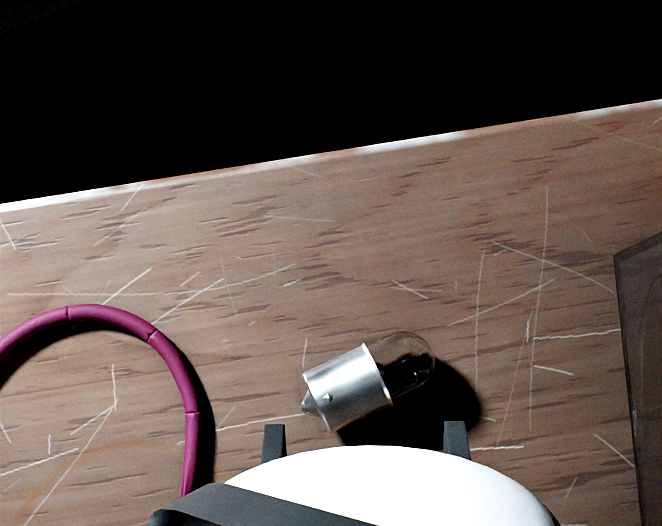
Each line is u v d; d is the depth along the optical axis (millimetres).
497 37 1042
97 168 1033
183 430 269
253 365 271
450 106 1035
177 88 1041
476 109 1034
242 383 271
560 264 273
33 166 992
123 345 272
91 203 277
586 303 272
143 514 267
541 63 1039
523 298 272
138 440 269
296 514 172
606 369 270
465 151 277
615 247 273
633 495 266
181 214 276
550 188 275
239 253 274
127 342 272
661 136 277
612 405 269
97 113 1039
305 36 1045
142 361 272
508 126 278
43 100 1041
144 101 1040
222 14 1049
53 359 272
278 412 270
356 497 184
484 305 272
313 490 187
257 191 276
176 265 274
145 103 1040
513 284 273
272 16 1048
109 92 1041
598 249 273
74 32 945
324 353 271
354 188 276
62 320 269
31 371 272
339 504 183
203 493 192
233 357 271
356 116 1035
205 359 271
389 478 188
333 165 277
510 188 275
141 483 268
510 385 269
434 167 276
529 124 278
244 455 268
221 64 1043
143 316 273
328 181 276
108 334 272
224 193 276
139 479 268
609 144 276
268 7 1049
